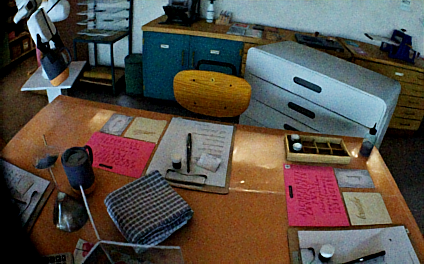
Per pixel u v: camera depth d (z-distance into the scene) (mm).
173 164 690
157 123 867
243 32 2188
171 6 1976
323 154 905
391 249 571
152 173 566
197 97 1259
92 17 2240
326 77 1283
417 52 2905
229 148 836
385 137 2645
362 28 2732
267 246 546
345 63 1540
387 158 2307
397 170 2163
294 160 853
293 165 832
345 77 1316
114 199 465
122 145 718
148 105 2307
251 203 658
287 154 848
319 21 2665
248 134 938
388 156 2339
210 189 665
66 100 826
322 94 1319
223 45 2133
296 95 1408
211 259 481
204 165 733
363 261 533
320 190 750
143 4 2379
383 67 2307
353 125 1269
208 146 821
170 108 2352
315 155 854
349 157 878
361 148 943
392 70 2328
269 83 1482
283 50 1527
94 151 652
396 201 749
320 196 727
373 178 839
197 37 2078
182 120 914
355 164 894
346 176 826
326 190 753
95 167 601
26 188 409
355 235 607
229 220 592
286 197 701
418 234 629
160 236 470
